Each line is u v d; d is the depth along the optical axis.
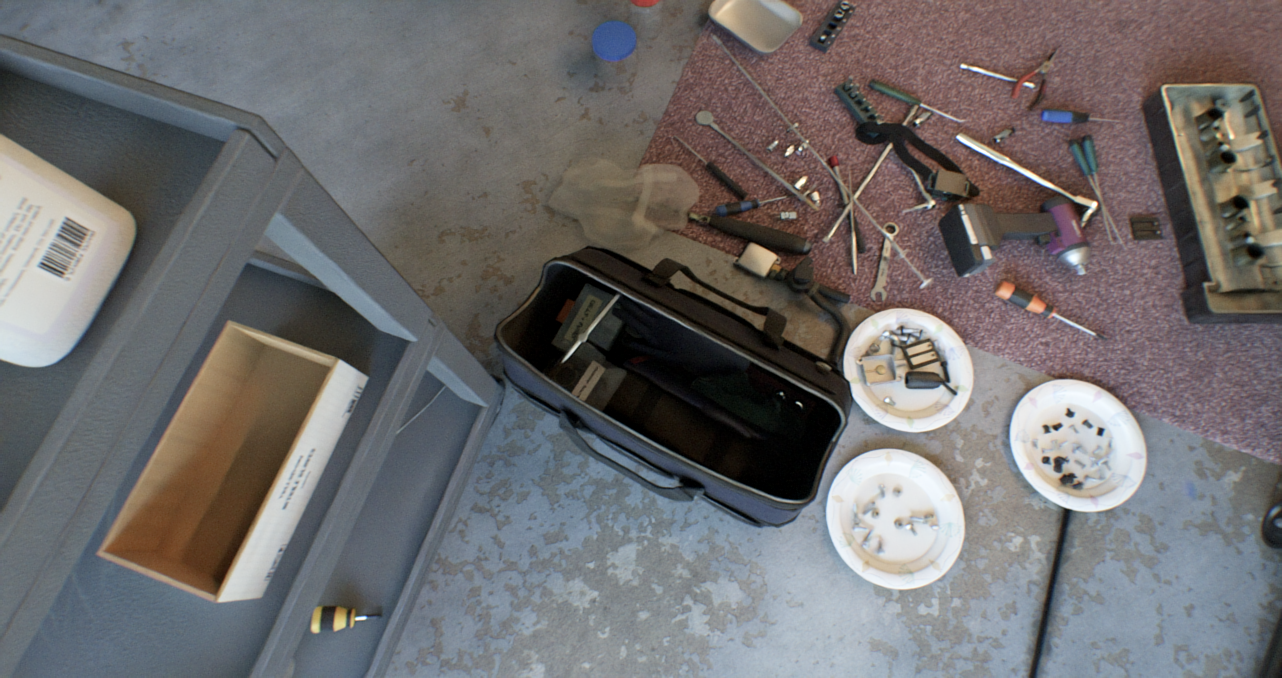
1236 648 1.133
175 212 0.441
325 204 0.511
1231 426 1.235
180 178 0.448
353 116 1.444
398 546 1.031
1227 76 1.452
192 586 0.631
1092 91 1.443
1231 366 1.267
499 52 1.489
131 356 0.387
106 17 1.524
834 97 1.443
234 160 0.414
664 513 1.202
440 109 1.447
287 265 0.771
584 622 1.151
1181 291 1.311
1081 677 1.122
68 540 0.387
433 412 1.091
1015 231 1.297
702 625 1.149
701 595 1.162
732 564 1.177
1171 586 1.161
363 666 0.983
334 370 0.689
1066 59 1.467
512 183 1.395
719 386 1.169
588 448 1.118
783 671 1.127
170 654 0.682
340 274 0.565
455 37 1.501
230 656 0.681
